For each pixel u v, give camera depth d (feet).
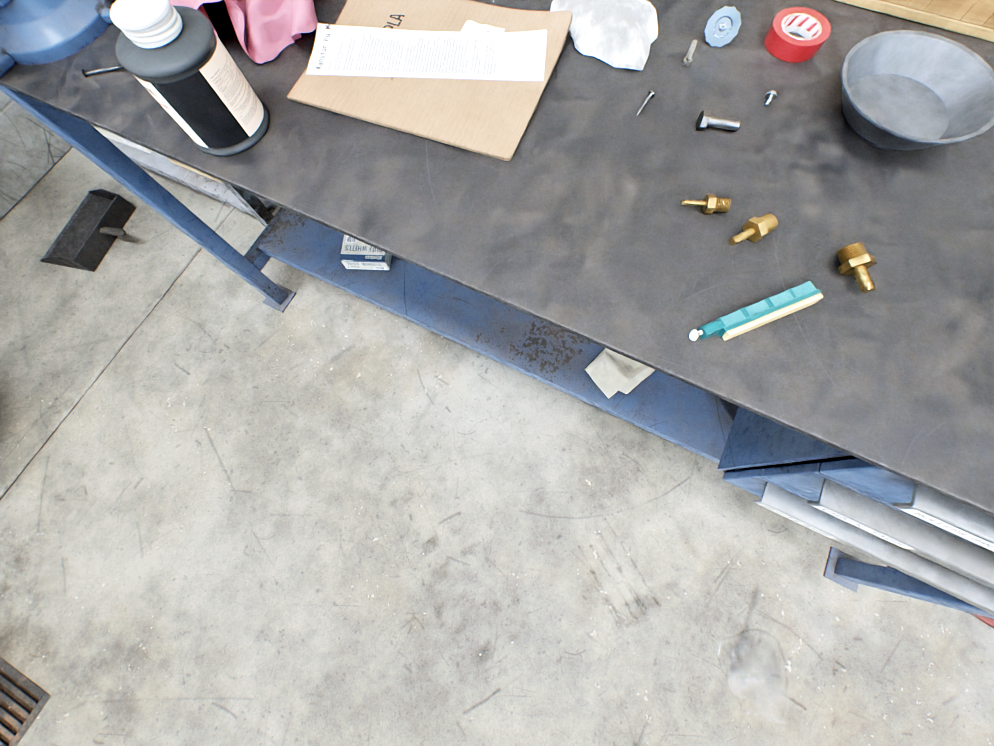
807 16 1.576
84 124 2.420
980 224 1.351
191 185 4.595
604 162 1.481
